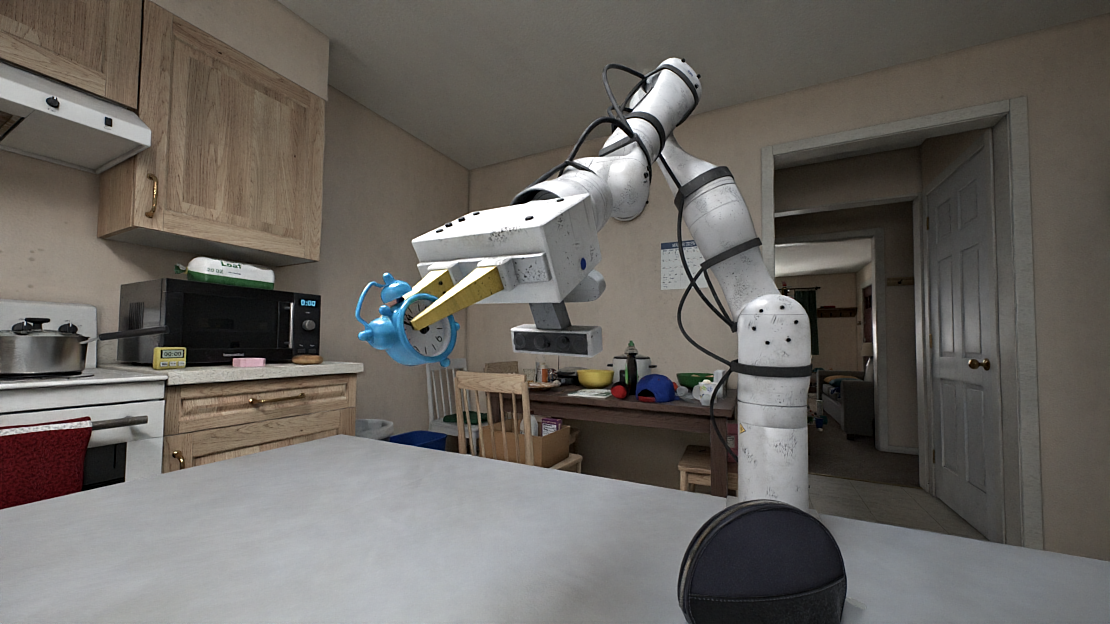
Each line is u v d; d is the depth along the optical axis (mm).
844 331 7678
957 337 2302
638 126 515
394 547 505
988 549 514
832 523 584
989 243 1957
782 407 542
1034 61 1768
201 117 1415
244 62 1535
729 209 590
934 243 2585
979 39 1823
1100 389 1643
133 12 1261
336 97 2221
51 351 969
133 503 633
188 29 1384
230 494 673
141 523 565
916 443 3622
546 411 1947
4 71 1004
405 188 2654
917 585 435
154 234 1357
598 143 2730
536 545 513
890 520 2251
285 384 1398
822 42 1850
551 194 366
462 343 3157
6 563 461
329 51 1936
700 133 2419
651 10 1681
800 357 540
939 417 2539
